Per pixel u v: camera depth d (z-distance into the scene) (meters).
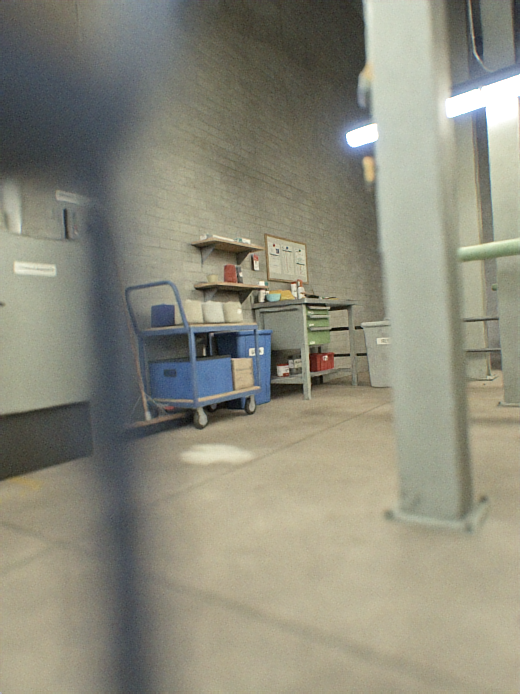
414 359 1.362
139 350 0.178
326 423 2.938
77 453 0.176
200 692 0.765
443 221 1.301
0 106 0.141
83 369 0.171
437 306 1.317
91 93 0.165
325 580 1.083
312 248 5.334
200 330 2.986
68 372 0.176
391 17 1.349
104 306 0.166
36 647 0.910
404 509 1.403
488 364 4.732
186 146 3.705
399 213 1.365
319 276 5.442
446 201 1.336
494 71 2.938
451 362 1.306
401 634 0.875
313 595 1.025
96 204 0.165
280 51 4.956
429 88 1.299
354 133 3.449
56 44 0.155
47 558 1.296
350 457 2.115
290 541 1.299
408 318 1.366
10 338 2.158
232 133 4.204
